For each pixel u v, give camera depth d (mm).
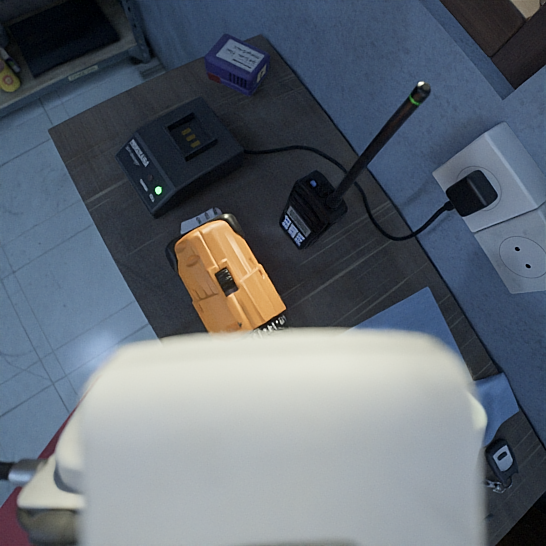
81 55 1206
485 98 268
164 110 458
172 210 431
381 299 446
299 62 489
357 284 445
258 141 467
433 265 486
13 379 1058
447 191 303
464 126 305
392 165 444
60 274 1154
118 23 1258
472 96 278
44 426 1044
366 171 482
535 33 220
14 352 1077
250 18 531
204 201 439
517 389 447
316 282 438
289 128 479
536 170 256
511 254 298
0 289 1111
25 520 91
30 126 1246
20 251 1148
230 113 471
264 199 451
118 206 422
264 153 461
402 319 443
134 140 393
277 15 462
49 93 1286
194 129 402
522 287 306
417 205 444
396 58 328
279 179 460
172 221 428
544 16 209
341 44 387
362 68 382
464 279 436
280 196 455
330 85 458
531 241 269
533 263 279
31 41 1158
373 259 456
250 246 436
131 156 397
